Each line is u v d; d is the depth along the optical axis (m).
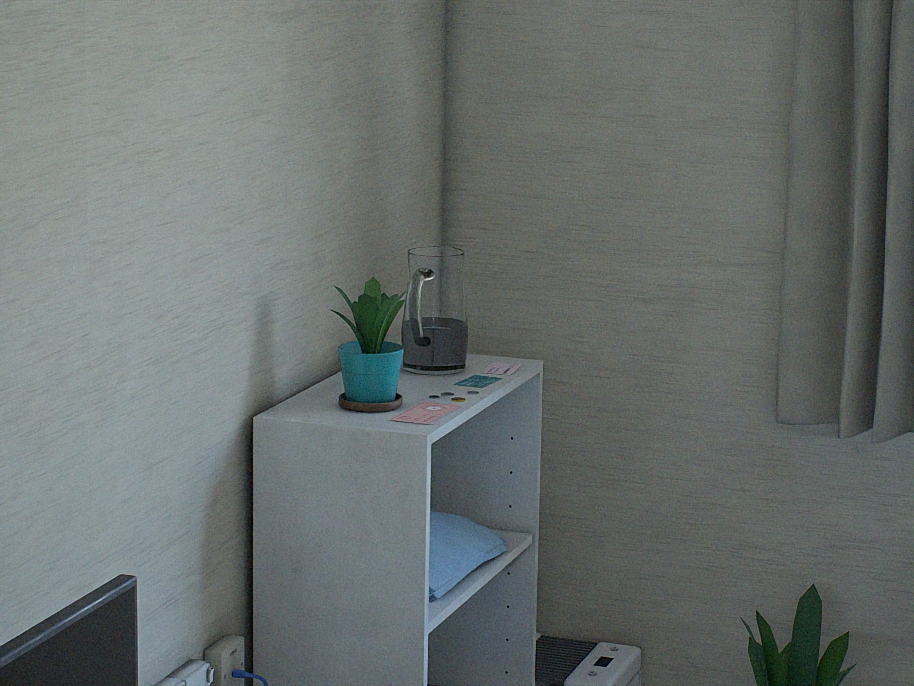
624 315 4.527
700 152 4.415
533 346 4.603
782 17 4.315
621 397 4.561
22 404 3.119
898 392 4.254
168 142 3.458
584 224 4.520
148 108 3.388
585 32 4.446
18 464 3.122
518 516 4.303
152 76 3.391
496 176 4.561
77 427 3.269
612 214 4.497
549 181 4.527
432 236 4.568
